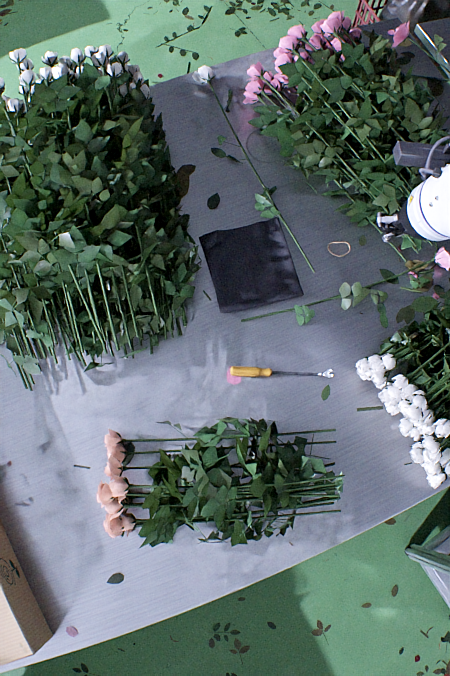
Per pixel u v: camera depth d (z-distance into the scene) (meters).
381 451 1.091
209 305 1.165
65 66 1.041
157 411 1.106
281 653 1.685
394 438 1.098
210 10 2.383
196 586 1.016
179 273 1.127
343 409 1.113
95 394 1.113
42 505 1.051
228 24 2.359
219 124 1.284
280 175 1.249
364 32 1.378
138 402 1.110
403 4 2.028
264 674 1.663
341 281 1.184
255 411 1.109
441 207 0.694
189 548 1.036
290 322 1.159
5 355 1.130
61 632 0.983
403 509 1.060
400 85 1.145
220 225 1.213
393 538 1.793
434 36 1.291
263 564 1.030
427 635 1.698
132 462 1.078
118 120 1.038
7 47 2.321
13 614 0.874
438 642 1.690
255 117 1.291
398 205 1.175
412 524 1.806
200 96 1.306
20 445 1.081
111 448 1.042
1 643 0.858
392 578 1.755
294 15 2.384
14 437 1.085
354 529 1.049
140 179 1.078
